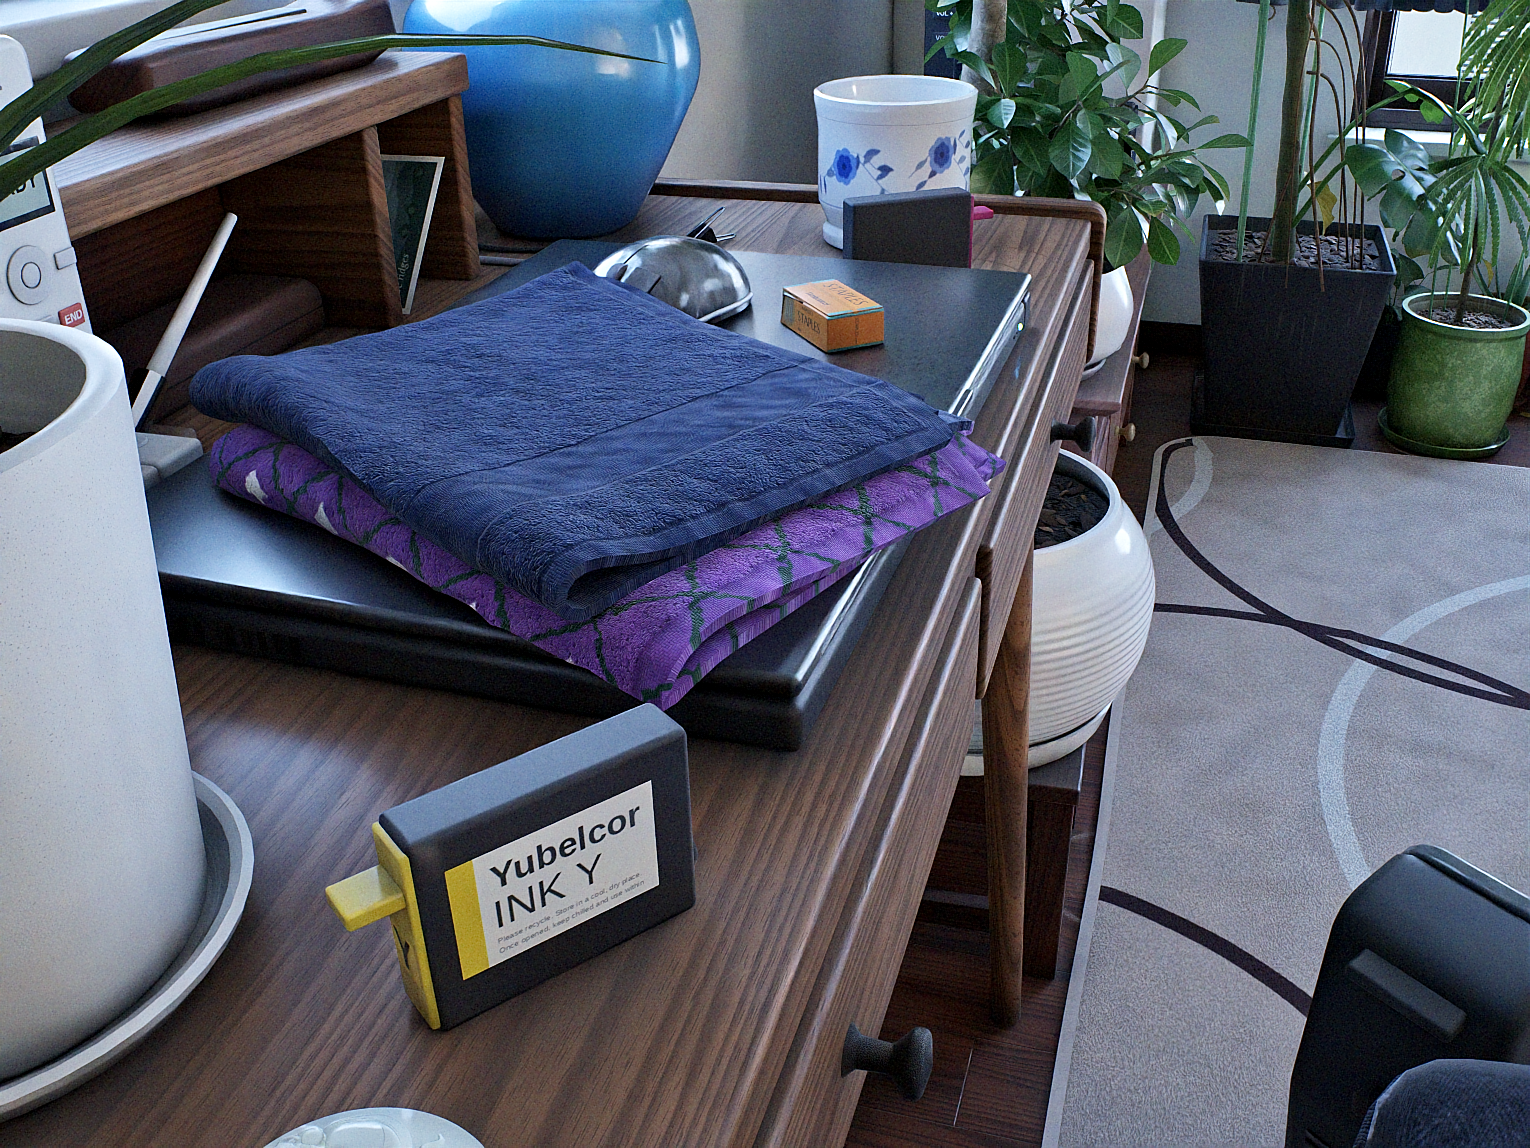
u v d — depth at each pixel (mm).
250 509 473
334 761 393
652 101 805
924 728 445
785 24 1668
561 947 315
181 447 517
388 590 421
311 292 704
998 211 903
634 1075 293
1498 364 2197
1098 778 1552
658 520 395
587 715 403
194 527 461
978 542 536
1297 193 2209
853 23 1970
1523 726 1600
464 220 778
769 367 495
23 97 279
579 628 382
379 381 490
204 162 562
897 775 423
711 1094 288
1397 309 2442
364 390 479
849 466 437
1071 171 892
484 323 545
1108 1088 1162
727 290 628
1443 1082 593
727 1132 281
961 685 508
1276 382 2301
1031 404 663
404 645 414
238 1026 306
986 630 570
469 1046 301
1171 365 2677
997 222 883
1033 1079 1185
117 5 632
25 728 255
